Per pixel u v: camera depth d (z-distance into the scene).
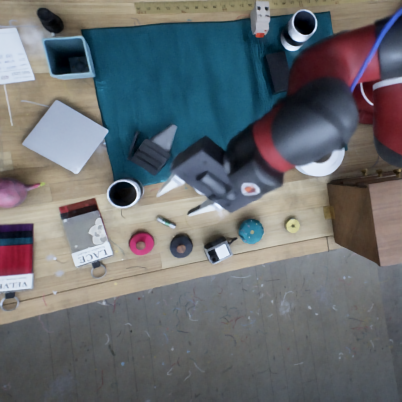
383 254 0.895
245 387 2.049
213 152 0.537
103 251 1.010
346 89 0.463
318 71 0.489
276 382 2.086
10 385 1.816
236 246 1.098
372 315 2.206
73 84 1.000
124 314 1.910
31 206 0.983
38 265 0.989
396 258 0.902
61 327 1.852
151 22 1.039
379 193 0.891
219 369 2.017
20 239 0.974
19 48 0.974
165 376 1.958
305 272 2.115
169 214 1.055
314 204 1.150
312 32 1.018
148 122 1.039
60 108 0.978
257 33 1.063
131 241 1.020
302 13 1.030
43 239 0.990
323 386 2.145
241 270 2.035
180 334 1.970
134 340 1.923
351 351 2.180
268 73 1.094
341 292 2.163
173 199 1.057
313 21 1.032
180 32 1.055
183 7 1.057
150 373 1.942
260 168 0.478
